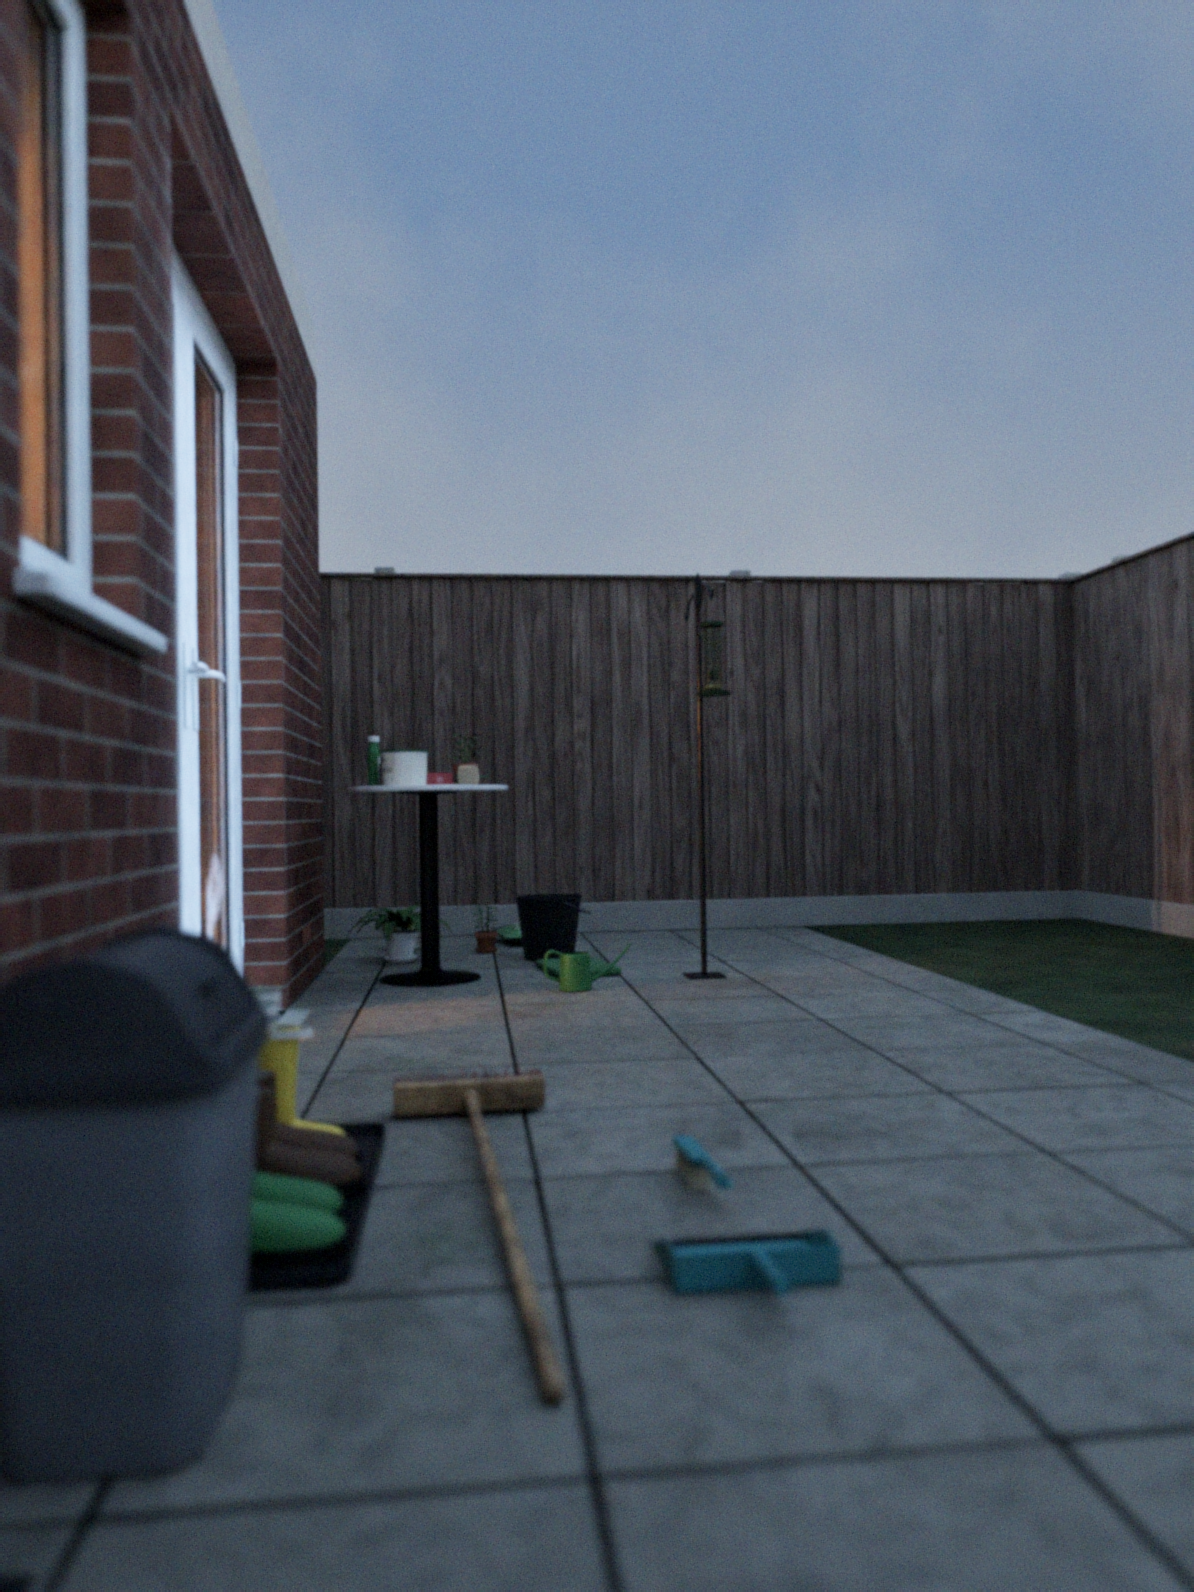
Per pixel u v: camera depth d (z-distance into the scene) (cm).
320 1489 111.0
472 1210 187.6
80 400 205.0
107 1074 110.5
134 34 217.8
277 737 381.8
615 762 608.9
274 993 178.5
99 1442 112.8
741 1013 362.7
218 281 322.8
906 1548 100.7
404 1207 189.6
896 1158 212.0
